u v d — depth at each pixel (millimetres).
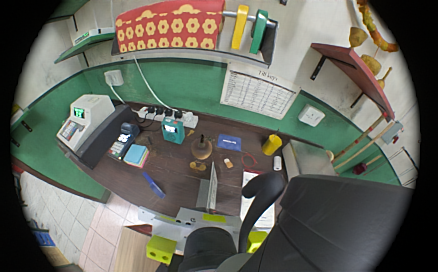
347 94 266
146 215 103
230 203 321
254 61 203
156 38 199
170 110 502
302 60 262
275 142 473
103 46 270
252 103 453
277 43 249
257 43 193
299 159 348
